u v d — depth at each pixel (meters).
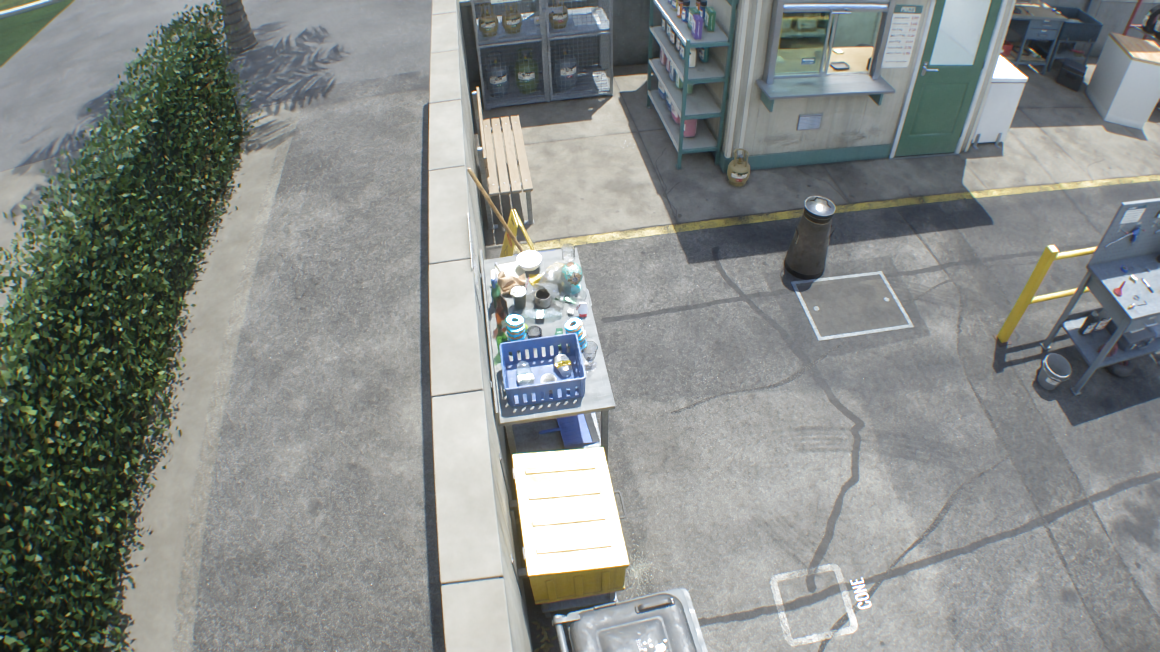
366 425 4.343
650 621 2.444
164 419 4.311
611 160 6.319
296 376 4.645
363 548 3.730
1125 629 3.001
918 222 5.575
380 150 6.632
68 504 3.185
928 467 3.922
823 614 3.340
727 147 5.942
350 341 4.863
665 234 5.555
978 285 5.011
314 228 5.808
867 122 5.942
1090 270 3.915
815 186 5.958
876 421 4.195
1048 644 3.018
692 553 3.656
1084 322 4.157
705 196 5.890
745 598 3.447
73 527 3.181
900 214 5.659
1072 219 5.581
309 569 3.629
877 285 5.053
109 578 3.426
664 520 3.810
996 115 6.175
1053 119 6.897
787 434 4.173
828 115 5.831
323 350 4.810
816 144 6.052
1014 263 5.179
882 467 3.953
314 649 3.289
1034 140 6.550
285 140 6.919
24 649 2.394
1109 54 6.799
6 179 7.013
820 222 4.780
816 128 5.908
